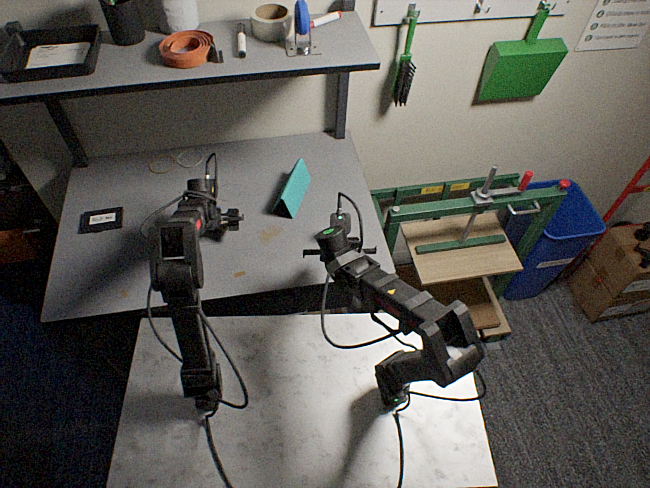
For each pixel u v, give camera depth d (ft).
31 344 6.673
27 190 5.062
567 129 5.817
